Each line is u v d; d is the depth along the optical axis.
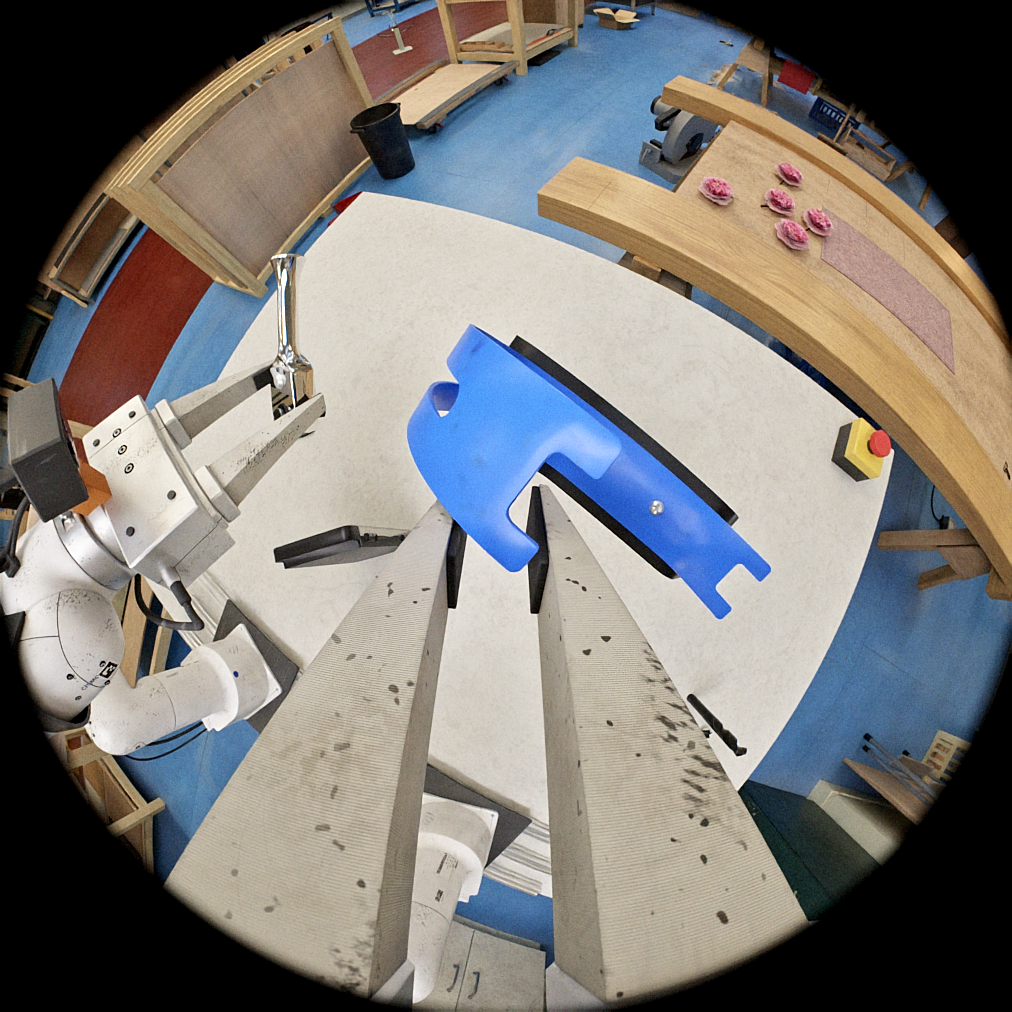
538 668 0.443
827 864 0.464
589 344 0.489
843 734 0.971
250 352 0.555
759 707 0.402
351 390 0.517
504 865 0.403
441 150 1.522
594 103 1.498
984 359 0.502
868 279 0.573
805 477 0.435
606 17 1.615
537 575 0.075
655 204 0.617
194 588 0.510
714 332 0.474
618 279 0.499
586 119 1.474
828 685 1.018
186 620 0.505
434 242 0.541
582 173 0.645
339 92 1.031
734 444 0.452
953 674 0.892
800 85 1.023
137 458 0.159
